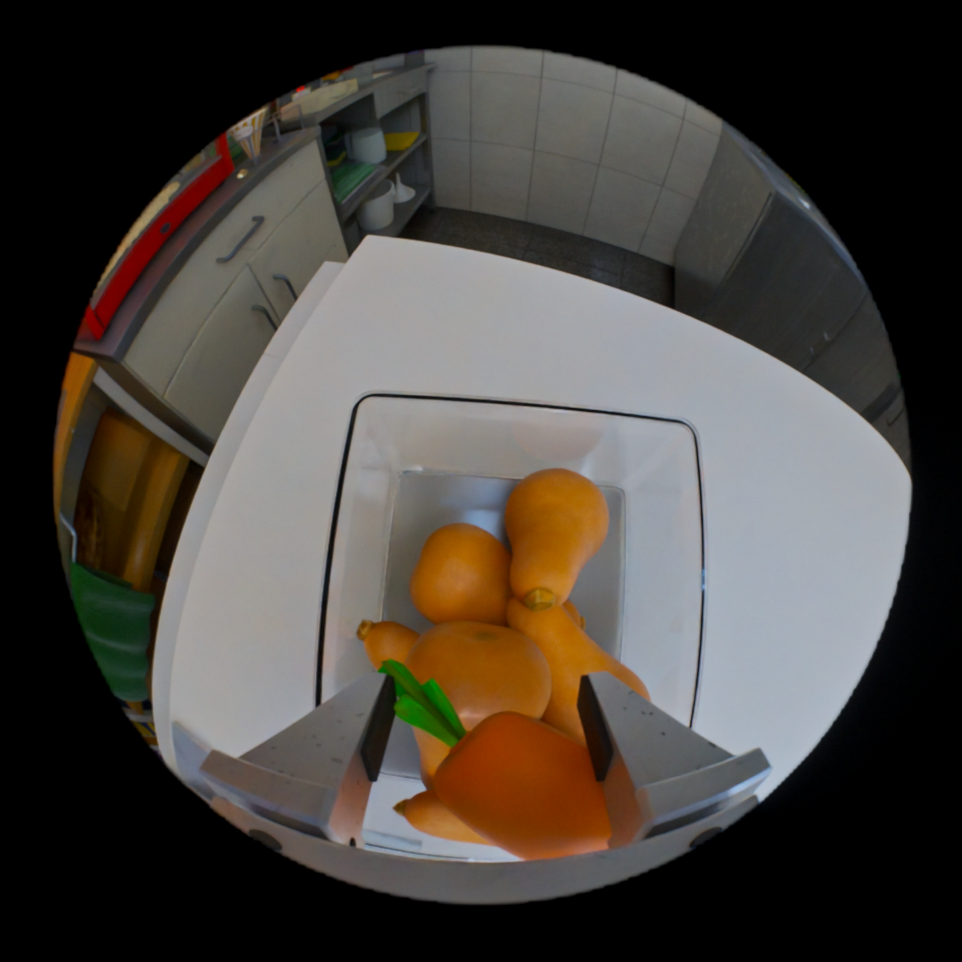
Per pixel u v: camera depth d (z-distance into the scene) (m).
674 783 0.052
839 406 0.365
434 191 1.491
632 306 0.388
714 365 0.369
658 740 0.070
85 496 0.611
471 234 1.551
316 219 0.794
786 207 0.527
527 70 0.793
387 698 0.095
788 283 0.745
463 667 0.151
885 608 0.276
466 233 1.553
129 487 0.646
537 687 0.156
